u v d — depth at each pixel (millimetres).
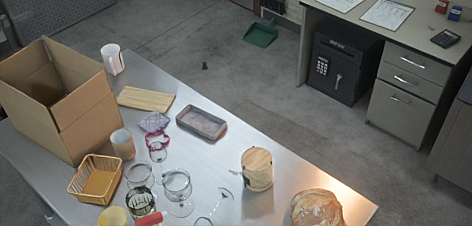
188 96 1892
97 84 1543
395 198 2540
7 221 2490
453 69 2326
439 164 2424
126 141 1669
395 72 2544
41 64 1738
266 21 3908
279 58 3516
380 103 2755
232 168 1604
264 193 1522
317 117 3028
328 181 1552
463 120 2163
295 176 1571
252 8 3983
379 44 2907
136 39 3754
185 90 1920
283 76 3354
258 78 3344
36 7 3579
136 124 1777
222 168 1605
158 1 4202
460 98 2081
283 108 3101
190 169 1605
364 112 3053
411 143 2810
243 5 4045
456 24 2500
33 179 1589
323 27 2945
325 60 2980
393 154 2776
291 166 1604
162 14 4032
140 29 3863
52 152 1654
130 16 4021
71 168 1621
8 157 1667
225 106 3129
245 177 1489
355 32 2895
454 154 2315
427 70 2390
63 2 3743
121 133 1637
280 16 3783
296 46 3628
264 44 3652
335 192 1518
